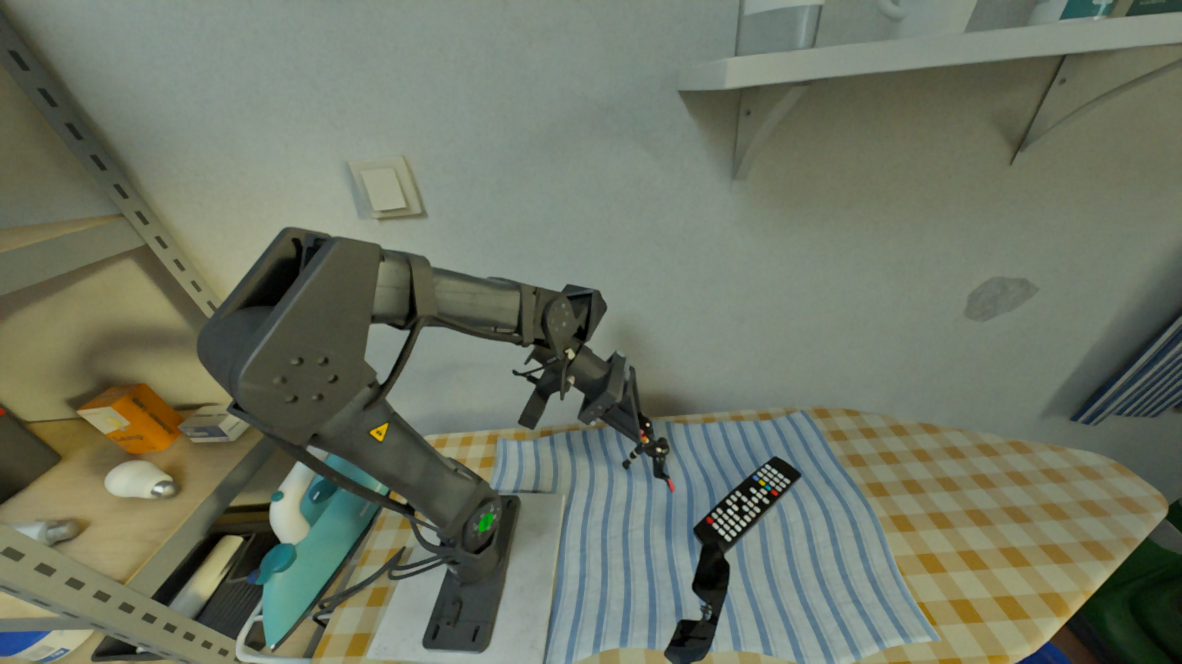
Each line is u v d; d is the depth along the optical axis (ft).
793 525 1.585
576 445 2.064
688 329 2.276
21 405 2.577
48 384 2.463
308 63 1.478
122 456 2.220
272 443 2.307
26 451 2.093
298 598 1.500
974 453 1.780
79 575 1.415
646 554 1.548
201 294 1.961
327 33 1.424
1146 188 1.809
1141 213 1.884
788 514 1.627
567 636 1.335
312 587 1.551
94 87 1.506
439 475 1.120
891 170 1.751
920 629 1.247
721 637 1.288
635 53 1.479
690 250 1.975
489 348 2.339
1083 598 1.277
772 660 1.227
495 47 1.460
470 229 1.890
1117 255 2.022
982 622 1.248
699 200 1.822
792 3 1.053
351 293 0.728
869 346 2.376
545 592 1.434
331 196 1.783
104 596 1.479
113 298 2.087
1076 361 2.480
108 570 1.617
